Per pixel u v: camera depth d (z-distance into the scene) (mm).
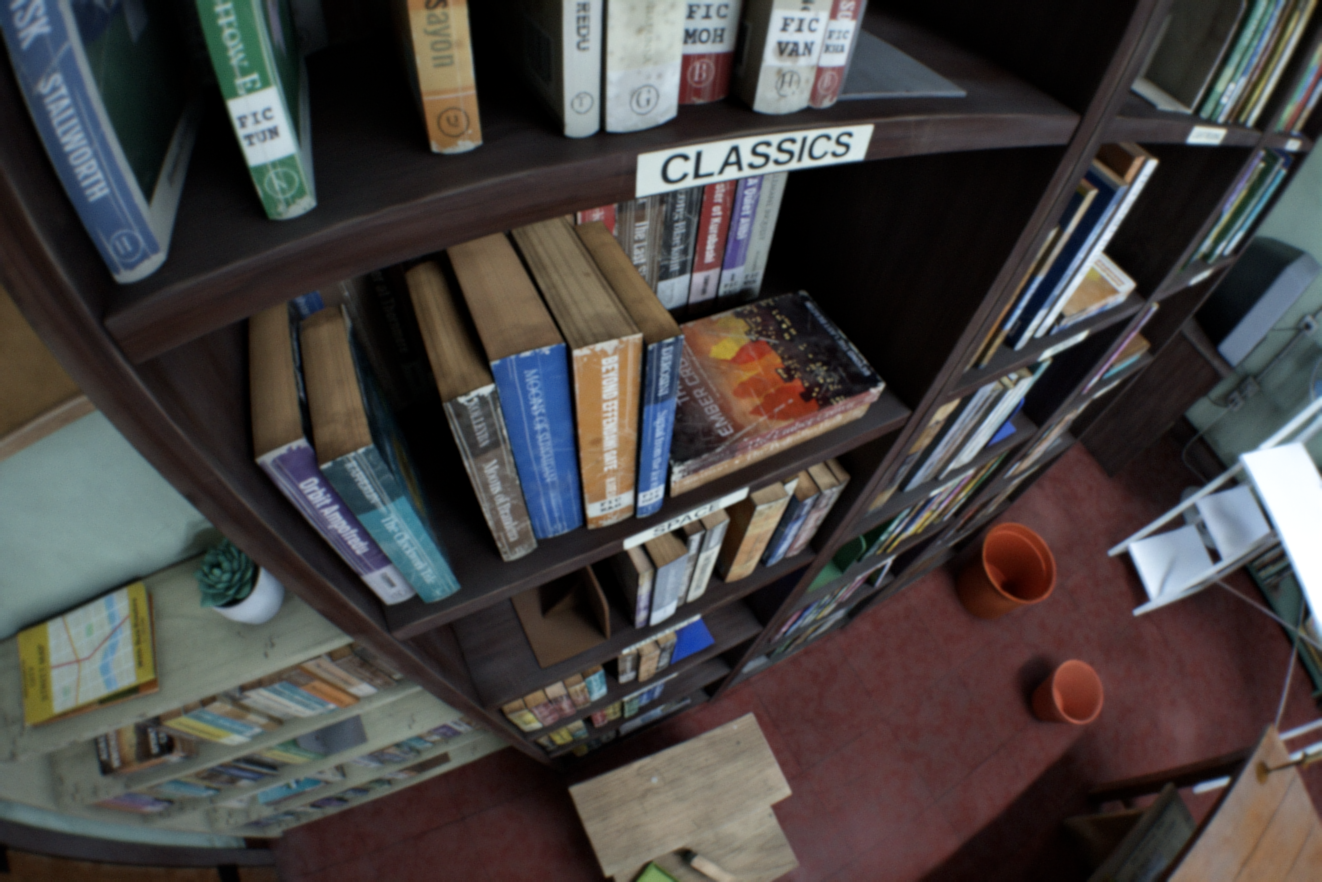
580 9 140
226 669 517
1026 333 537
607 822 1015
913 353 471
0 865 335
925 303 438
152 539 525
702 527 532
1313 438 1757
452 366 254
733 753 1114
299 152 133
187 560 575
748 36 179
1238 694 1712
